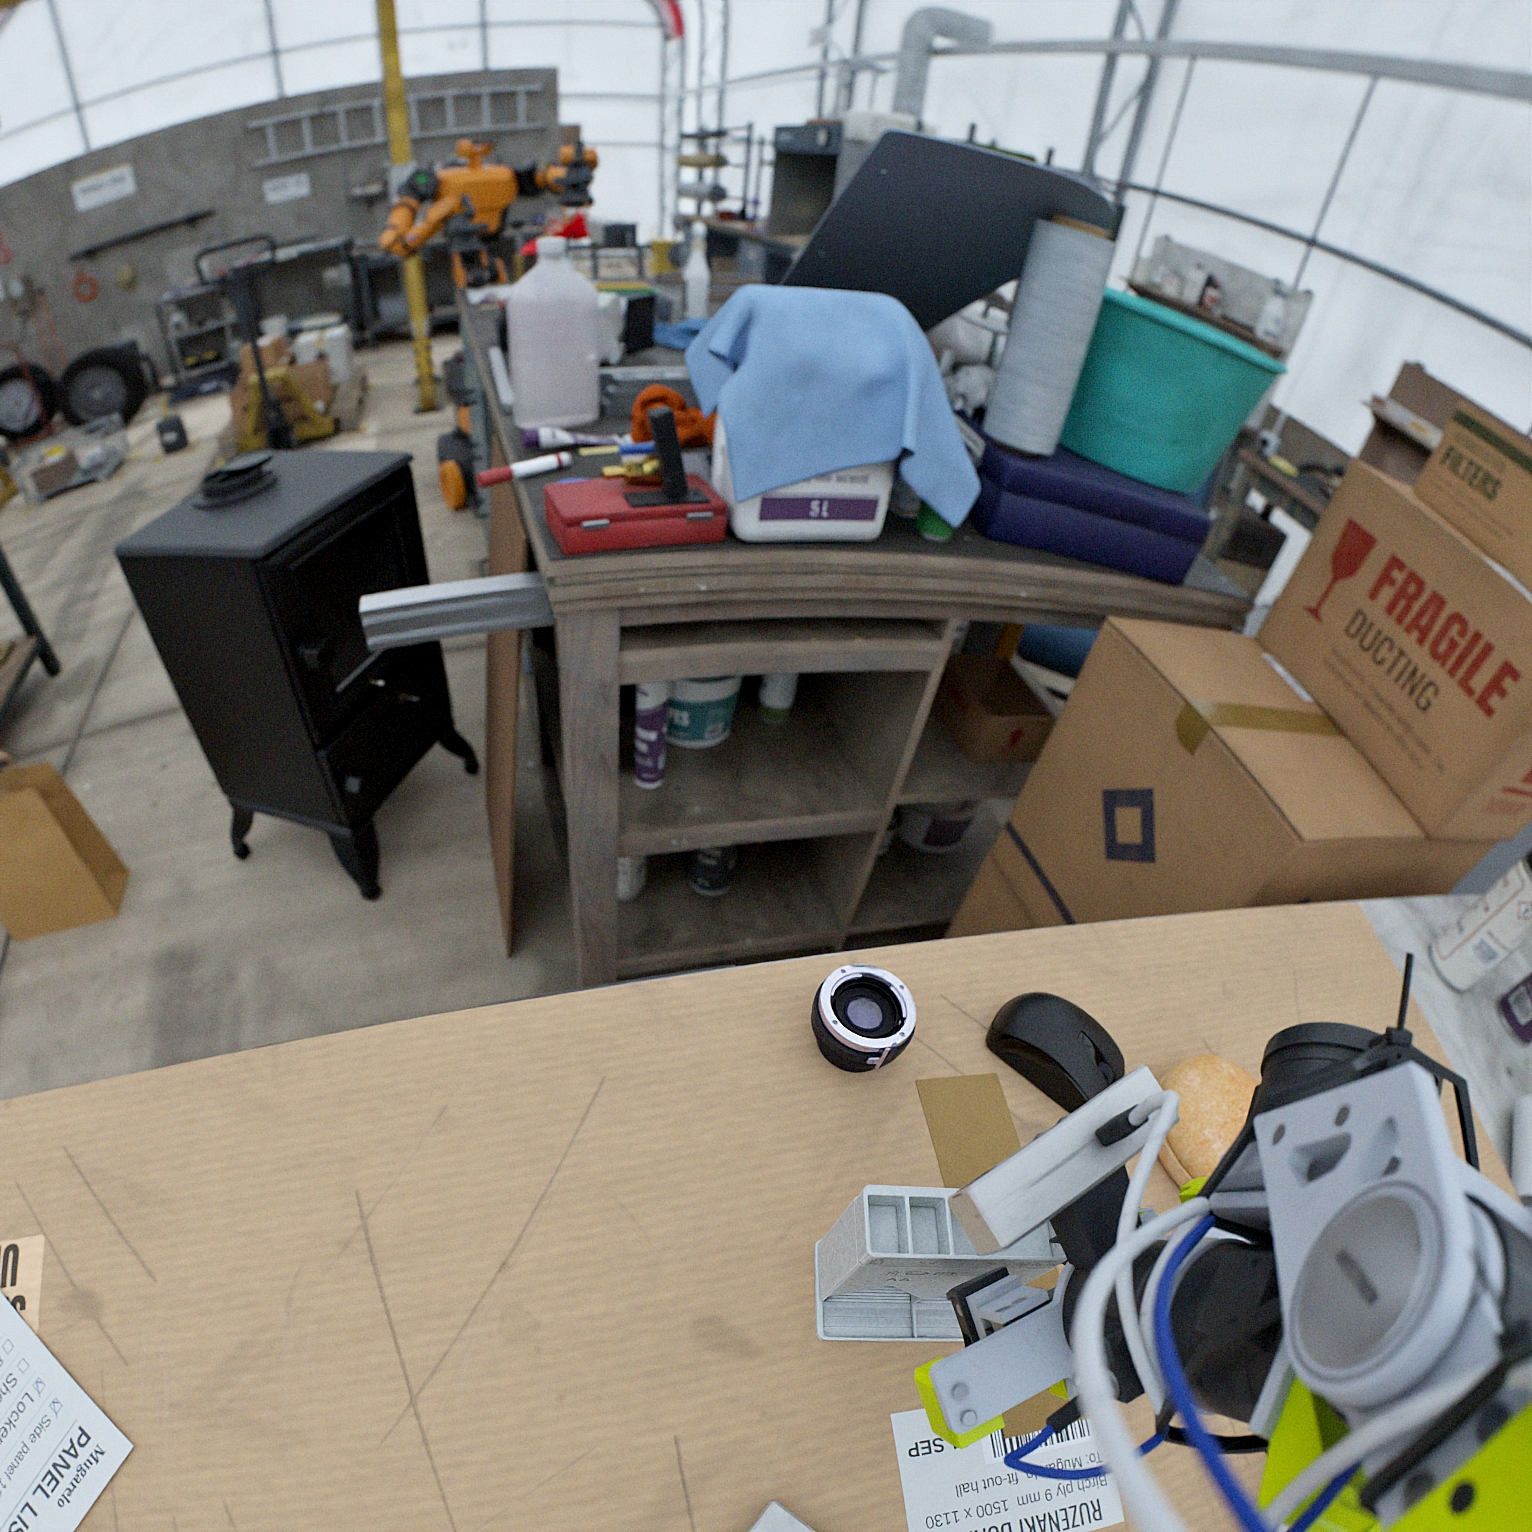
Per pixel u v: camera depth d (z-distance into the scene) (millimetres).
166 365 4398
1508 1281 88
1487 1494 70
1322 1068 172
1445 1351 94
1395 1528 85
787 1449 378
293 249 3584
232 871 1745
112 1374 383
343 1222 428
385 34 1594
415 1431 379
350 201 3617
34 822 1413
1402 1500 90
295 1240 422
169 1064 1504
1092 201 425
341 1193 435
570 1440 379
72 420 3660
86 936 1662
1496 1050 535
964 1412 258
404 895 1703
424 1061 473
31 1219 421
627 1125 457
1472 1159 149
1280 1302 152
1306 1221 142
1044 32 1563
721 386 648
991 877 1218
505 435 959
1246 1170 187
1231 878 728
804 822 1222
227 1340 395
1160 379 604
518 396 909
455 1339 401
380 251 3732
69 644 2335
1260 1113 181
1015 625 1236
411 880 1724
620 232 2376
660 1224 431
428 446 3107
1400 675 614
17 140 3553
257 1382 386
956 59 2139
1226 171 1411
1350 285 1301
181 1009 1565
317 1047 476
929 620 945
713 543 762
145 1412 375
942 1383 260
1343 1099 143
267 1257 417
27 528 3075
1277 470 1544
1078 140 1929
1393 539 543
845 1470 373
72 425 3695
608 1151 450
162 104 3930
